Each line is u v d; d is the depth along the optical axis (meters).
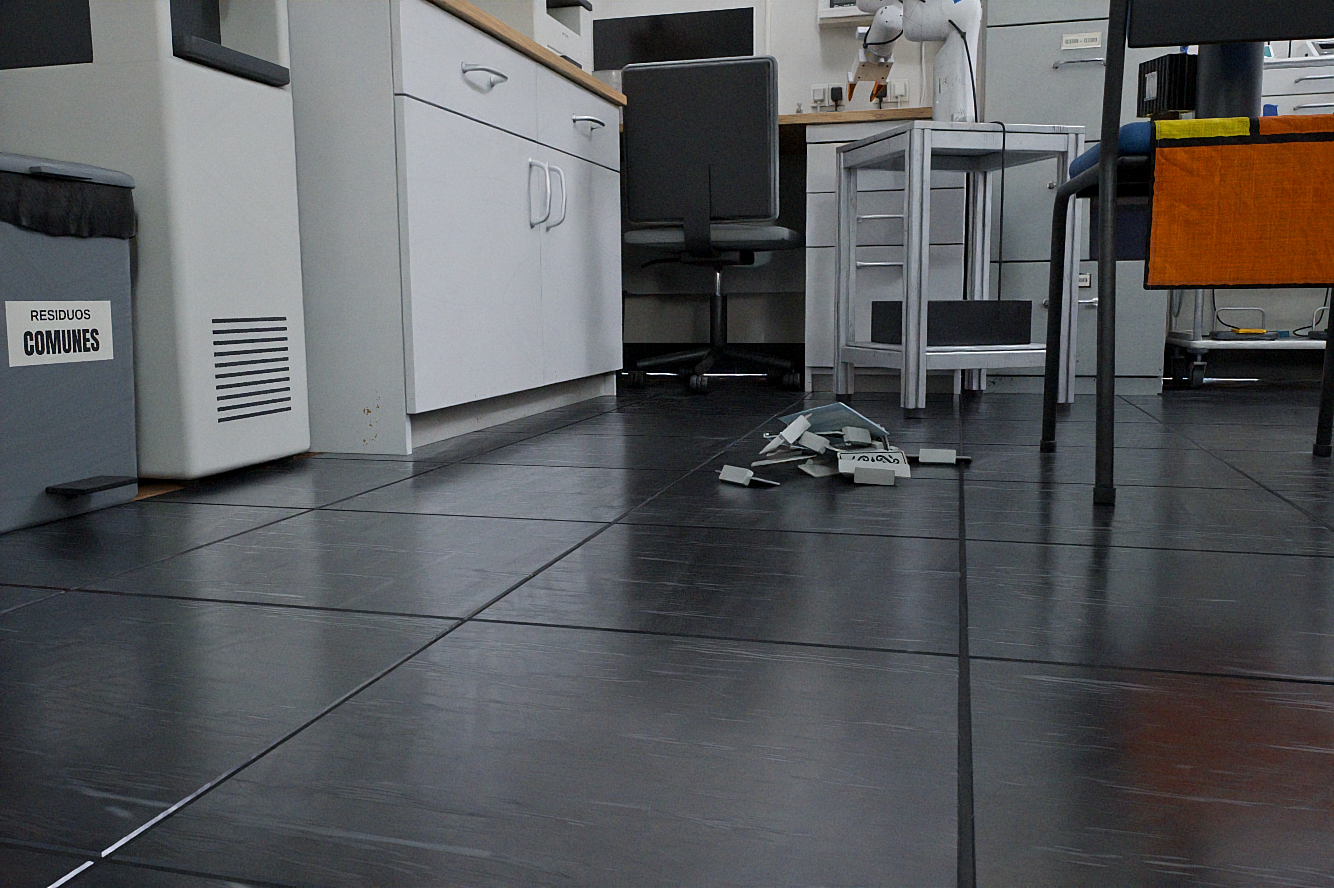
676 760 0.623
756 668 0.776
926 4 2.447
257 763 0.624
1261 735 0.651
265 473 1.681
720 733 0.661
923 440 1.993
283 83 1.691
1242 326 3.325
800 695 0.723
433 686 0.746
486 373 2.125
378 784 0.596
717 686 0.741
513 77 2.216
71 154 1.513
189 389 1.520
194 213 1.517
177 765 0.623
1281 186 1.349
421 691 0.737
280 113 1.702
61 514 1.332
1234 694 0.717
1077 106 2.794
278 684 0.753
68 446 1.337
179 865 0.513
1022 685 0.738
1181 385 3.133
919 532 1.218
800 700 0.714
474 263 2.060
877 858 0.513
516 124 2.237
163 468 1.540
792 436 1.630
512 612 0.921
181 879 0.499
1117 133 1.375
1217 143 1.360
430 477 1.628
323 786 0.594
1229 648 0.811
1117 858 0.511
